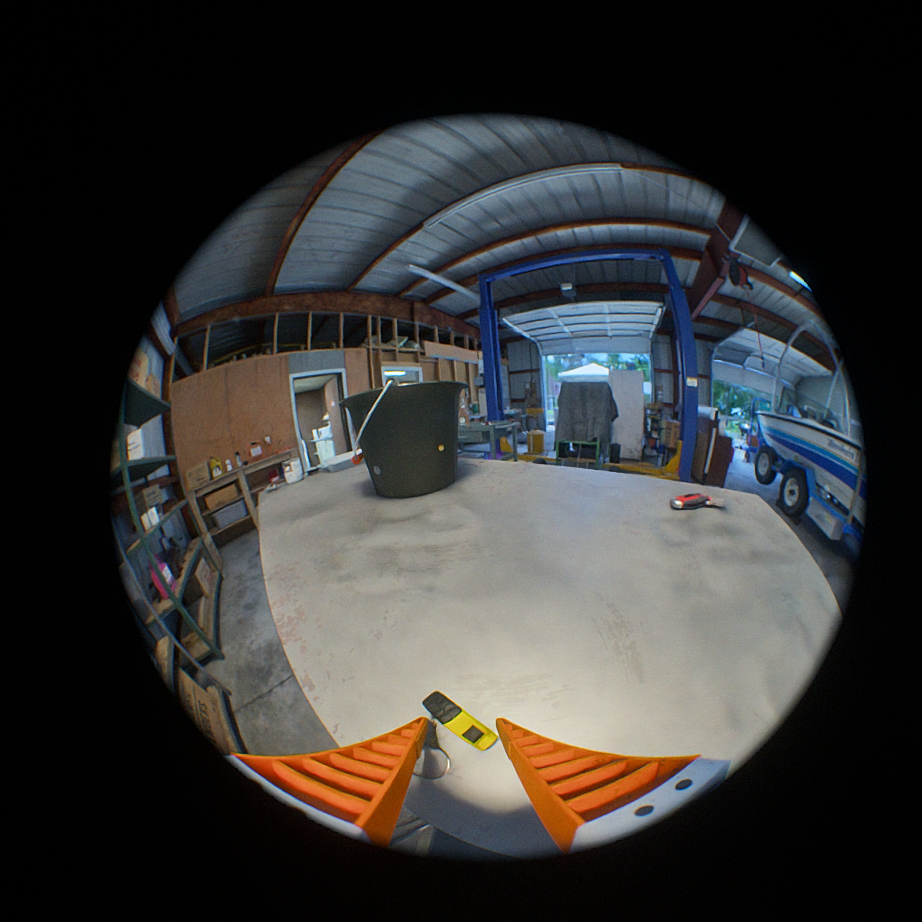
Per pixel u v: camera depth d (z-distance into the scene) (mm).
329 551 280
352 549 287
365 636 153
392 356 3737
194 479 954
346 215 731
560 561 244
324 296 2156
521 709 96
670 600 153
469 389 5913
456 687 115
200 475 1038
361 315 2854
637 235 1235
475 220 1486
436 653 144
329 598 192
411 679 119
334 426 3547
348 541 308
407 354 4024
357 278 2261
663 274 1927
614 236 1468
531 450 4039
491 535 311
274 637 697
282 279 1249
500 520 349
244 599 869
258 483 2035
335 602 188
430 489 478
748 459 3243
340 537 319
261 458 1930
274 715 261
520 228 1705
